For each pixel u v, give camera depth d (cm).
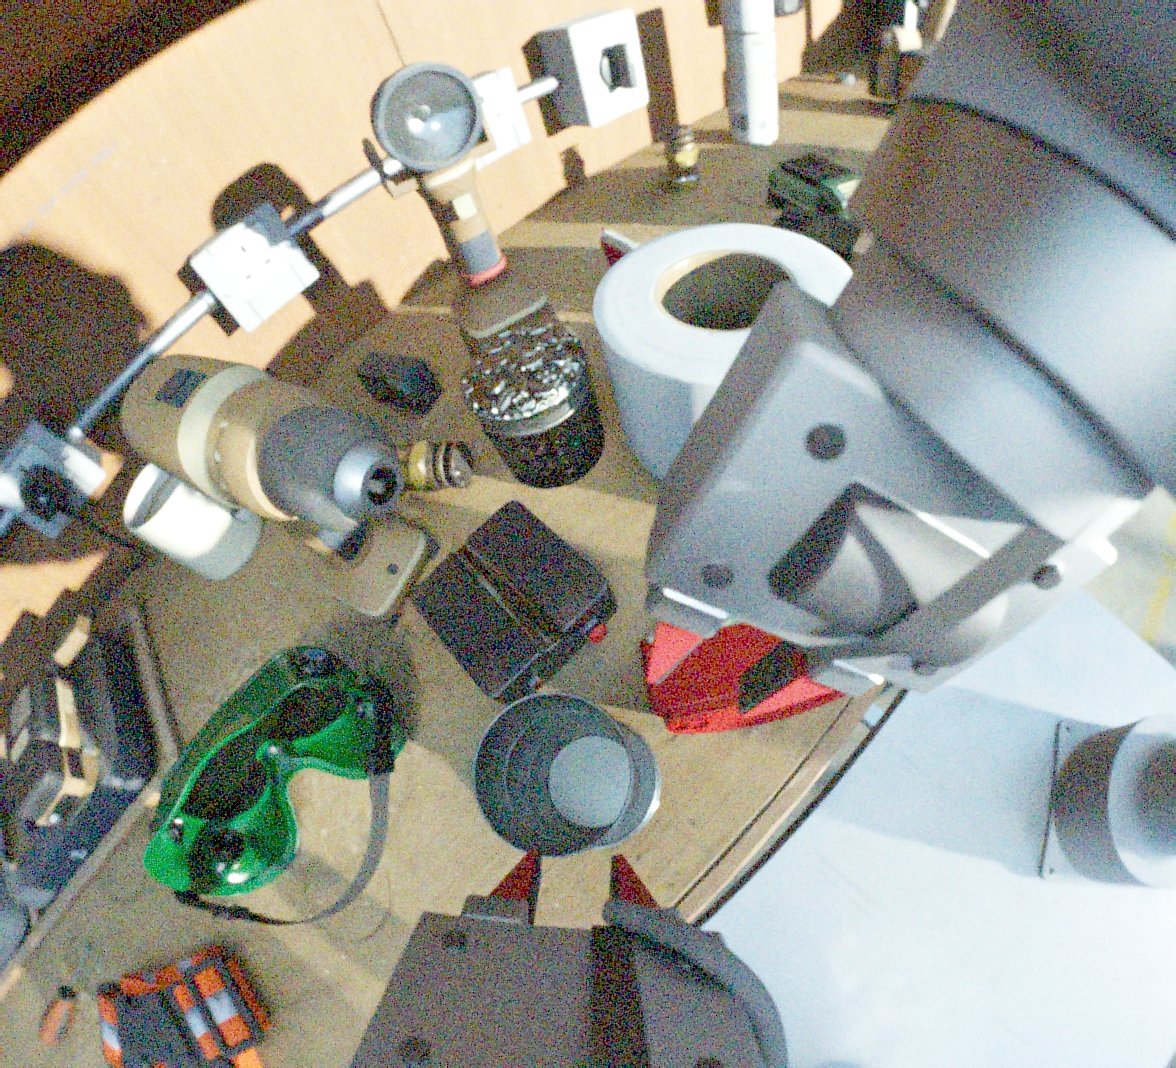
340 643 33.5
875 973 26.4
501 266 35.3
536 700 20.8
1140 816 20.0
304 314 46.1
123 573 42.9
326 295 46.6
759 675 14.5
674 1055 7.1
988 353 5.0
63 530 37.1
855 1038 24.2
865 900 29.3
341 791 28.2
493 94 40.6
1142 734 22.8
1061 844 26.0
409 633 32.7
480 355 31.7
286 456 15.7
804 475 7.7
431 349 47.4
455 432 40.8
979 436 5.4
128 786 28.9
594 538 33.2
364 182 39.9
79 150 22.8
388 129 23.3
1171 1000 16.4
